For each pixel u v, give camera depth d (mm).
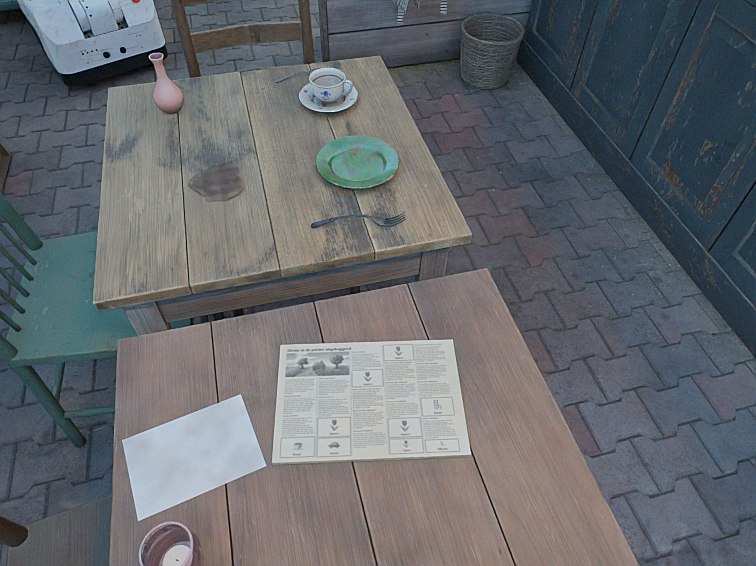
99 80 2797
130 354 919
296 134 1290
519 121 2633
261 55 2977
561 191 2320
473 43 2854
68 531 1013
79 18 2516
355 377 889
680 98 1925
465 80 2824
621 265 2064
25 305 1334
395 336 950
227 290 1089
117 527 747
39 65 2873
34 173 2336
